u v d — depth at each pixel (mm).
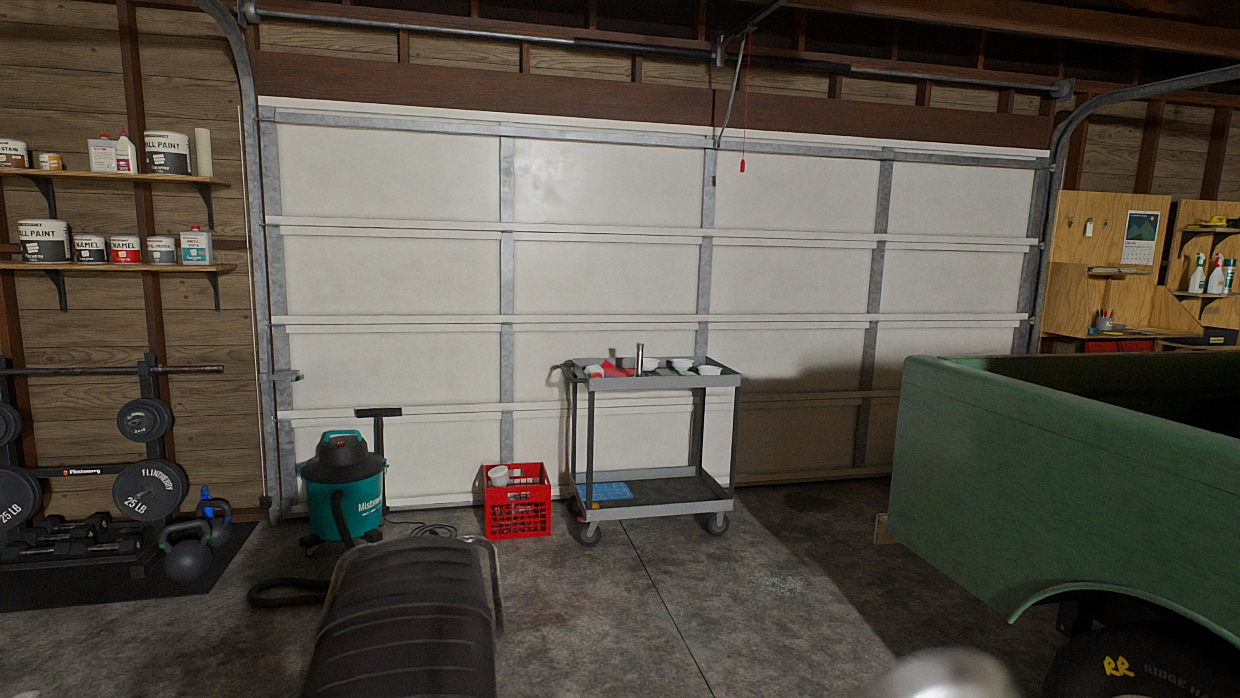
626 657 2326
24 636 2354
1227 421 2258
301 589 2707
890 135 3797
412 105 3173
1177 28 3362
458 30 3094
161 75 2987
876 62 3699
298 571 2848
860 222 3825
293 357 3223
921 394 2065
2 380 2726
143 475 2836
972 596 2790
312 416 3262
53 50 2878
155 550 2877
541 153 3336
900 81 3850
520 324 3427
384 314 3289
